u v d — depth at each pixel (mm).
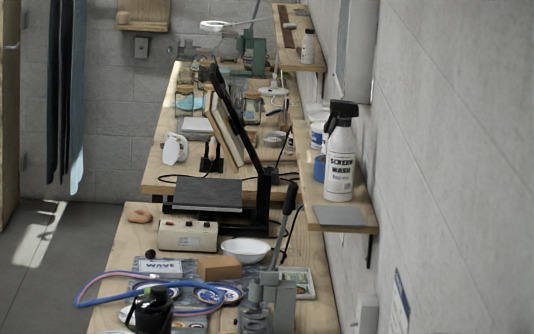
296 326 3324
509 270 1416
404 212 2282
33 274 5781
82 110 6538
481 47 1646
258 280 3188
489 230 1538
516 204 1401
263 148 4883
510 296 1402
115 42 6633
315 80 4821
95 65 6669
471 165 1677
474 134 1667
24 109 6736
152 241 3909
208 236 3809
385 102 2646
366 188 2894
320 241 4003
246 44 6118
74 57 6182
